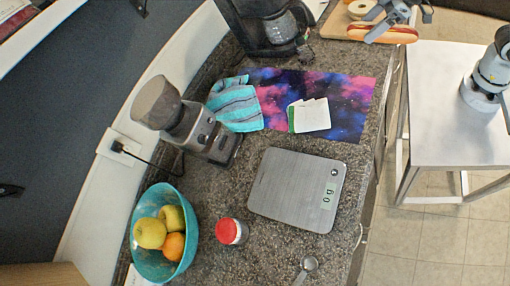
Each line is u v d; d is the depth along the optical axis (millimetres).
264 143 524
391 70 645
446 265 1138
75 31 174
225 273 372
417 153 520
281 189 452
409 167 535
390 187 1371
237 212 442
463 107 577
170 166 476
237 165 496
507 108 471
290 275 383
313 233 426
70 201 192
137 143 367
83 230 211
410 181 691
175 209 368
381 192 1358
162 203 395
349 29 394
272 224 433
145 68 363
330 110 561
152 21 344
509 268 1093
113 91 285
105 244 256
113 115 293
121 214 313
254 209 430
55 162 168
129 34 292
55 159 168
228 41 643
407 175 592
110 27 241
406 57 676
